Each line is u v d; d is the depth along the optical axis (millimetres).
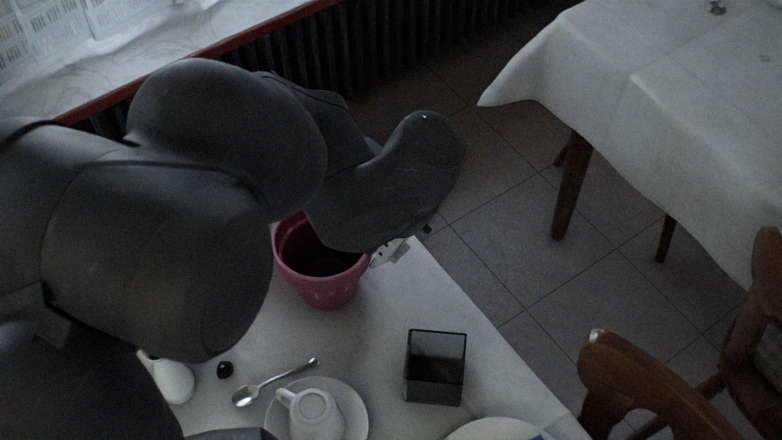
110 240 417
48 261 428
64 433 444
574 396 1887
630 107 1509
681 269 2097
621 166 1602
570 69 1609
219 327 429
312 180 602
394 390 1106
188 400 1101
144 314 413
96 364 455
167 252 410
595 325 2002
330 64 2144
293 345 1151
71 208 425
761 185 1316
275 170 545
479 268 2114
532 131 2405
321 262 1223
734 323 1486
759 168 1336
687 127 1404
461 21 2343
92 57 1763
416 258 1239
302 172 581
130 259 414
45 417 435
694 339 1968
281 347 1150
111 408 464
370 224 803
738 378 1415
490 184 2285
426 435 1065
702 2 1611
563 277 2091
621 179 2287
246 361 1137
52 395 436
